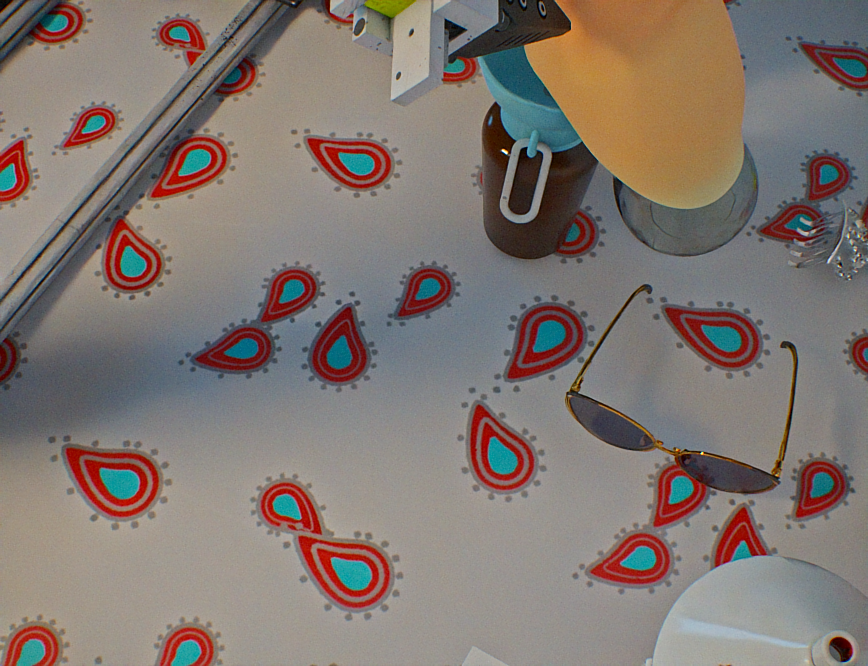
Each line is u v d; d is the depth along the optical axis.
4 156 0.838
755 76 0.896
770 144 0.862
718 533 0.708
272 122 0.859
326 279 0.792
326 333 0.771
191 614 0.674
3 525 0.697
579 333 0.776
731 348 0.773
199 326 0.771
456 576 0.690
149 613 0.673
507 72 0.694
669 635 0.540
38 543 0.692
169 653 0.662
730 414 0.749
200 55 0.891
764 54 0.909
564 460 0.730
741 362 0.768
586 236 0.815
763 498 0.720
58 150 0.842
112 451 0.724
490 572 0.692
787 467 0.731
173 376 0.752
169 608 0.675
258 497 0.712
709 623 0.528
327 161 0.842
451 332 0.774
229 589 0.682
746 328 0.782
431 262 0.801
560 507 0.714
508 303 0.786
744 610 0.521
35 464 0.718
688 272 0.803
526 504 0.714
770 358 0.770
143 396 0.744
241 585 0.684
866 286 0.801
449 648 0.669
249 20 0.888
